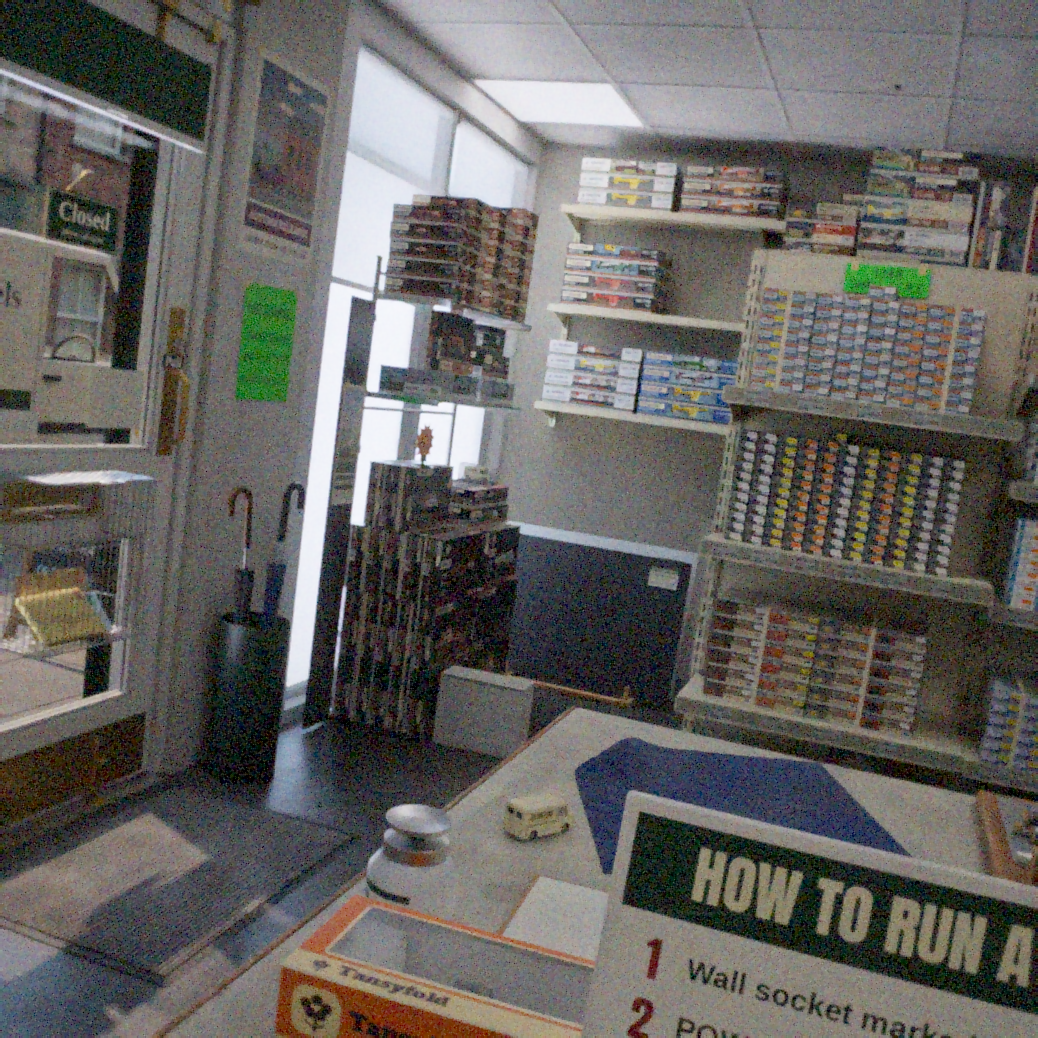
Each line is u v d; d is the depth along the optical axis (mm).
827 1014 253
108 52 2376
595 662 4537
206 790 3009
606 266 4702
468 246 3660
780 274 2678
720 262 4832
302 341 3376
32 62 2180
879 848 999
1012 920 243
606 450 5068
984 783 2515
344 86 3347
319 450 3778
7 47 2113
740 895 262
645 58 3643
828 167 4647
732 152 4771
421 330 4323
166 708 3064
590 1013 271
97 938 2157
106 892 2347
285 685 3625
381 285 3868
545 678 4602
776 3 2999
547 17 3372
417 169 3992
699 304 4877
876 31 3095
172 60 2579
